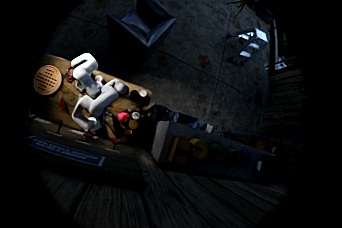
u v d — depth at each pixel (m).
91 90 0.840
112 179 0.426
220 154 0.934
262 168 1.142
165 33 1.762
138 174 0.525
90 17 1.988
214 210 0.449
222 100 2.834
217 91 2.797
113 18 1.444
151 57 2.334
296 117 2.395
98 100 0.784
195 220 0.359
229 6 3.087
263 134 1.590
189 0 2.665
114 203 0.335
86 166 0.433
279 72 3.147
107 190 0.389
